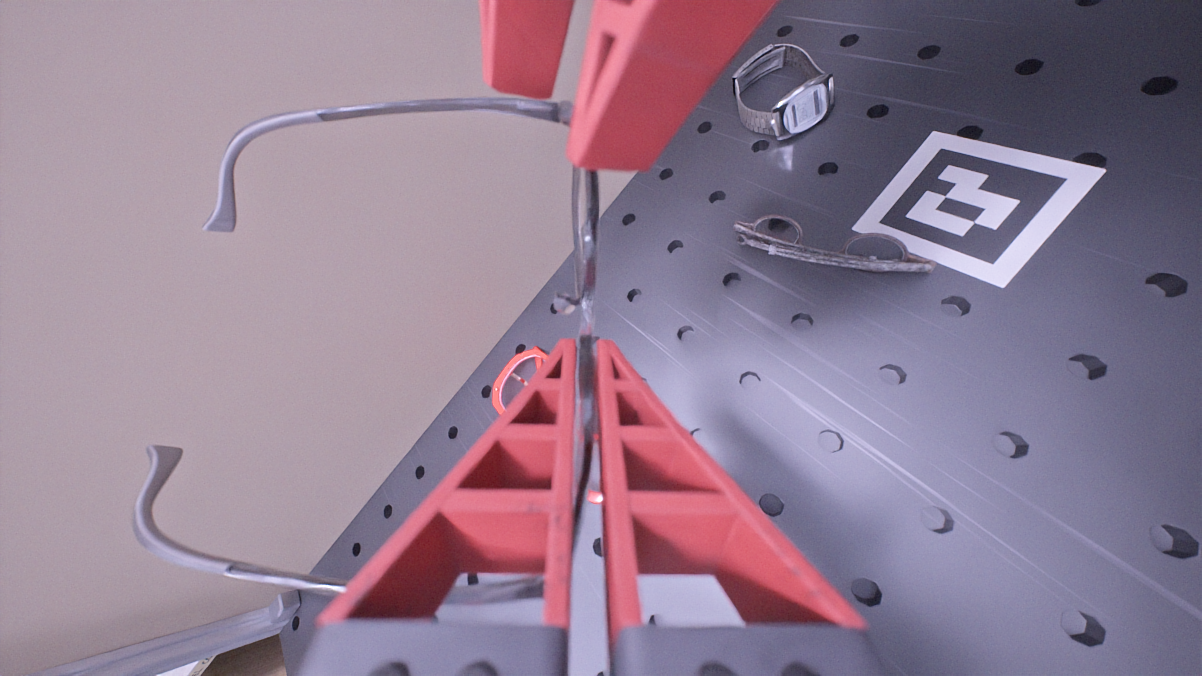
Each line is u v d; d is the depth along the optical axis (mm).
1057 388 179
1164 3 204
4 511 189
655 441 67
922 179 232
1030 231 201
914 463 194
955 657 169
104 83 134
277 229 193
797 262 251
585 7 225
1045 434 176
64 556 219
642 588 235
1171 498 155
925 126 240
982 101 230
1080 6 221
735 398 244
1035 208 203
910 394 204
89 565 232
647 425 78
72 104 133
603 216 341
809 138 274
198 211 170
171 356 196
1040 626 160
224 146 163
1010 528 173
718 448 239
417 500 340
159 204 161
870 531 194
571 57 238
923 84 249
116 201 153
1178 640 144
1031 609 163
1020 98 221
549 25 77
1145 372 168
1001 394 187
